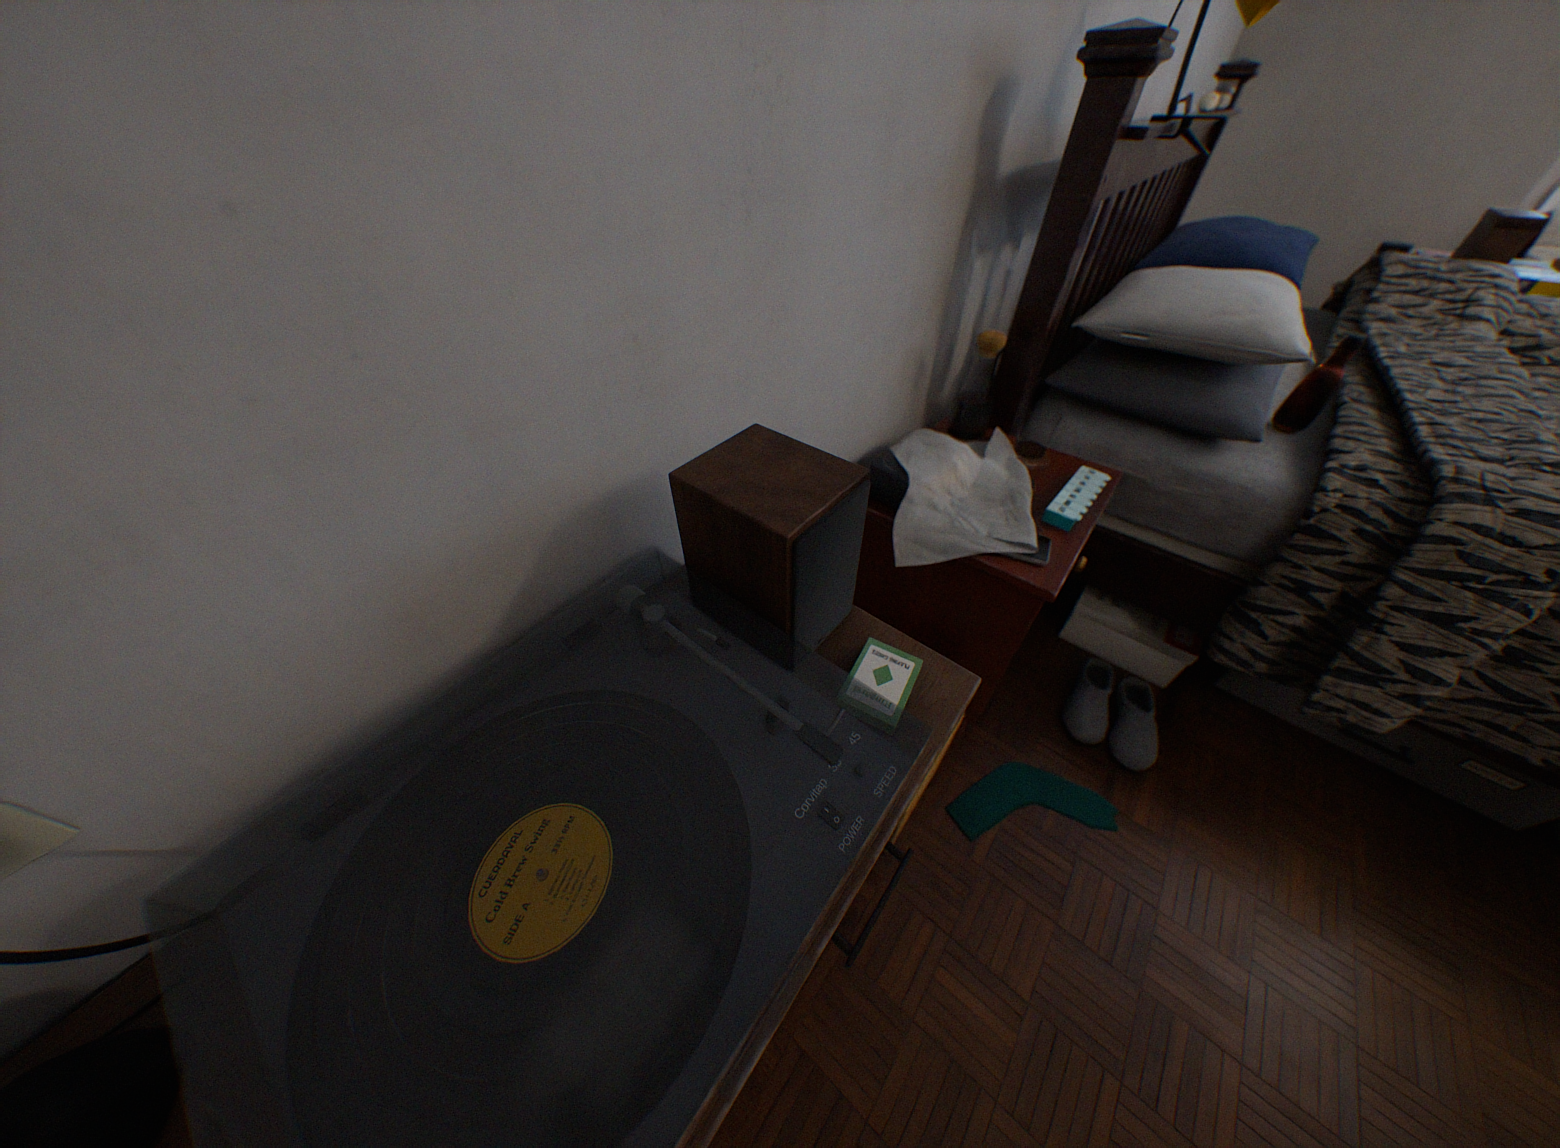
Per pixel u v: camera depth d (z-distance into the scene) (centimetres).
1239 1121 76.8
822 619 52.9
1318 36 208.8
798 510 42.1
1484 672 86.9
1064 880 100.3
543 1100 26.8
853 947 45.3
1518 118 190.9
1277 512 98.3
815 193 58.5
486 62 31.1
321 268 29.4
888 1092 79.2
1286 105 223.1
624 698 44.7
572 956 31.3
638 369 49.9
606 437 50.5
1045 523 89.3
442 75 29.8
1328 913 96.1
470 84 31.0
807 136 53.8
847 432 91.9
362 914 33.0
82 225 22.8
